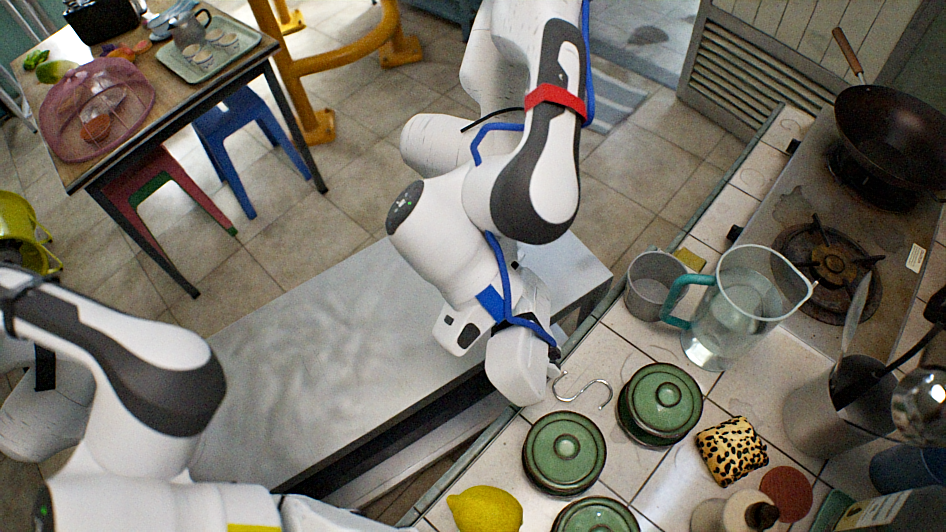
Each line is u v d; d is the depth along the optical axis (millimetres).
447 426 1368
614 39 2571
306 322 1048
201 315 1811
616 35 2592
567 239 1112
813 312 816
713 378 713
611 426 690
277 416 935
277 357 1006
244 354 1016
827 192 964
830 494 584
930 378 390
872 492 591
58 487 273
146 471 341
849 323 455
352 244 1937
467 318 571
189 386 341
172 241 2035
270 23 1812
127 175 1565
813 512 589
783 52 1661
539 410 713
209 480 868
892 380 556
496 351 593
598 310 793
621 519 563
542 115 497
